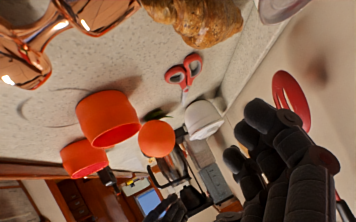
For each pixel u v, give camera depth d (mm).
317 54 256
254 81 420
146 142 484
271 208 101
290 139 97
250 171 134
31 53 171
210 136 1031
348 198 328
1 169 363
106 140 379
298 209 75
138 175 1417
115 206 4147
